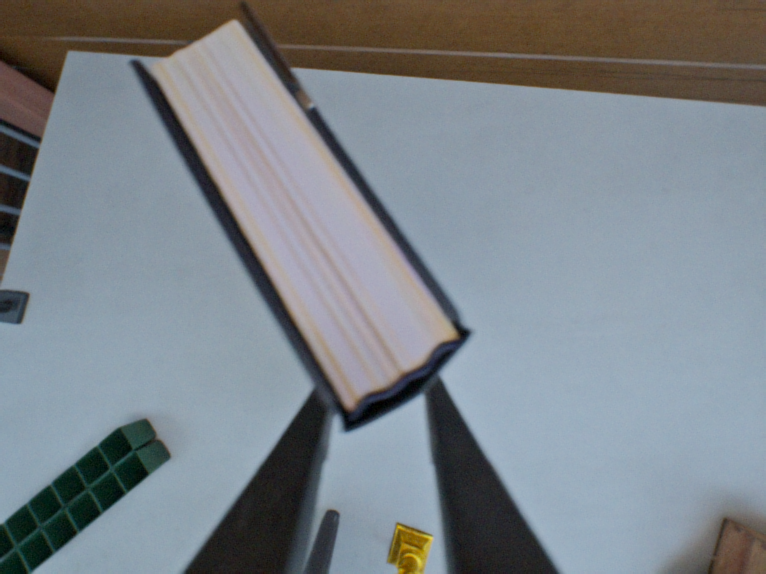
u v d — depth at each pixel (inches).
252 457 20.40
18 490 20.97
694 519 18.50
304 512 3.52
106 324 22.16
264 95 4.33
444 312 3.46
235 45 4.56
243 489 3.69
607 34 21.87
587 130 22.03
